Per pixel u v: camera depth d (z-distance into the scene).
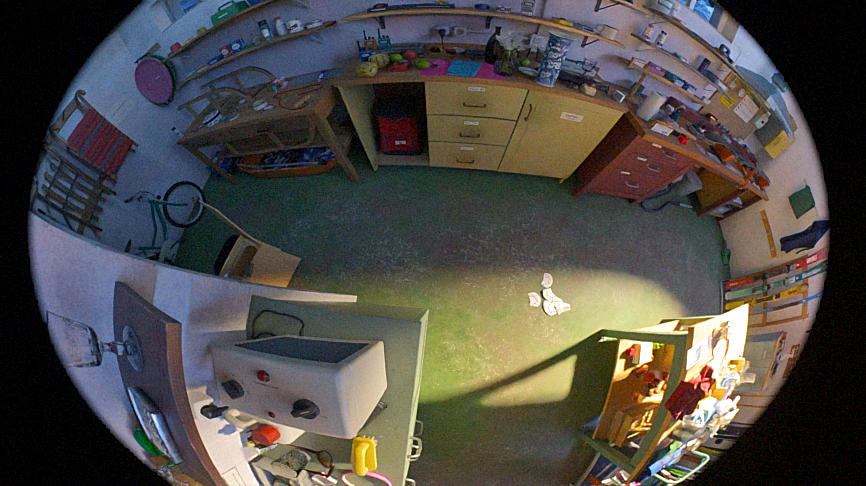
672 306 1.150
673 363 0.518
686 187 1.397
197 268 1.404
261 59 0.899
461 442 0.903
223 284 0.394
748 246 0.920
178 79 0.777
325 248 1.449
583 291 1.275
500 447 0.861
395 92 1.317
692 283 1.196
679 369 0.464
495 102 0.926
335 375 0.212
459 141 1.255
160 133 1.027
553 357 1.121
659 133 0.734
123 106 0.476
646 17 0.326
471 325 1.236
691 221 1.426
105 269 0.114
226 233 1.524
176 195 1.420
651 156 0.913
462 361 1.151
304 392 0.200
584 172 1.404
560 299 1.259
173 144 1.228
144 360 0.093
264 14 0.540
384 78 0.813
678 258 1.300
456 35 0.820
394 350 0.435
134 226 0.959
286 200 1.613
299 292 0.724
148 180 1.052
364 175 1.667
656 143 0.755
